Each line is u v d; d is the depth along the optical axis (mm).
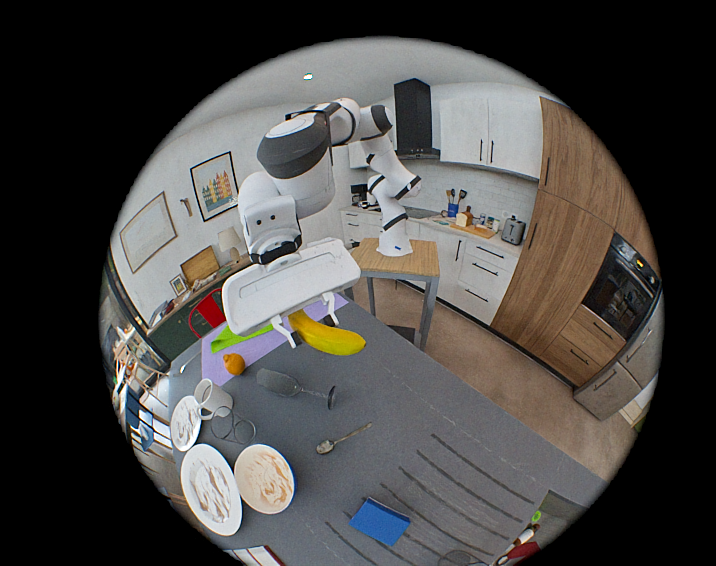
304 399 388
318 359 475
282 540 122
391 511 196
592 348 733
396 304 2023
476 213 1523
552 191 575
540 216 738
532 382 1185
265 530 130
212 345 492
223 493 164
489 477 227
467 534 139
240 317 174
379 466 278
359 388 411
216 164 842
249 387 400
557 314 941
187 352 477
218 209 1170
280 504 178
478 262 1318
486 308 1481
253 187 185
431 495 223
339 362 467
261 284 196
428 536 153
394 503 217
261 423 330
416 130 1118
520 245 1136
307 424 342
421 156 1326
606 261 468
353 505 214
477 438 298
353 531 169
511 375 1276
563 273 787
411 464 277
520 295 1152
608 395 567
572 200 496
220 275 1314
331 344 200
